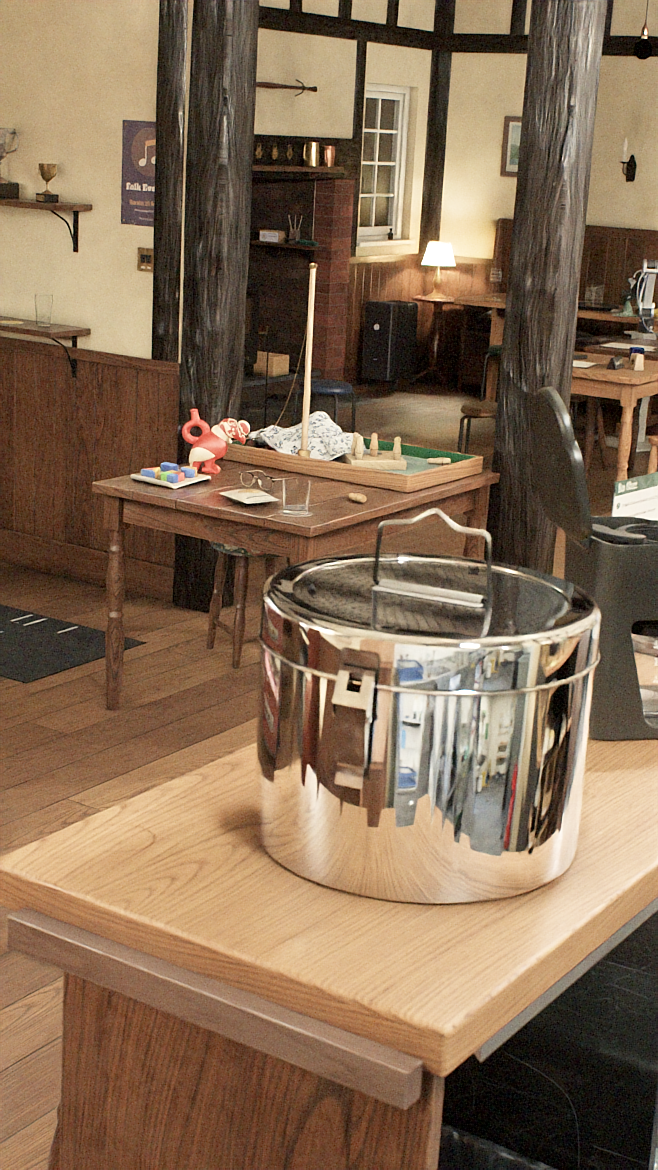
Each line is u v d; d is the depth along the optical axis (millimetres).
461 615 1649
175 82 6019
